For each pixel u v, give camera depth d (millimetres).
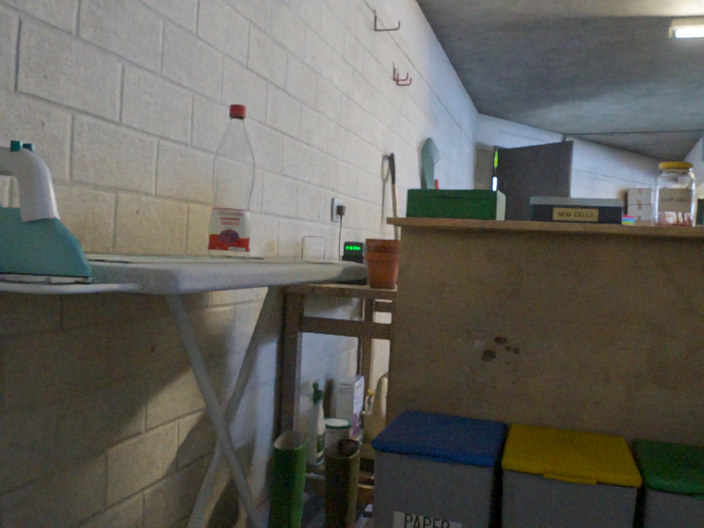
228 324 1679
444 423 1585
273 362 1961
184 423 1503
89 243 1165
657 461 1355
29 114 1016
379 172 2953
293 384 1991
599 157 7265
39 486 1080
